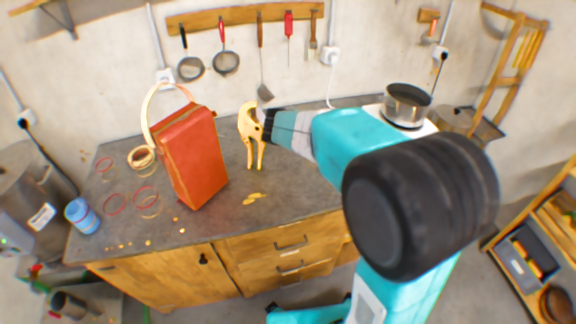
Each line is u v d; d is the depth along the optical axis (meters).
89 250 0.609
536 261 1.195
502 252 1.274
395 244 0.141
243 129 0.753
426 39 1.123
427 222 0.123
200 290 1.001
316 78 1.121
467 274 1.338
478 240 1.513
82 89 0.787
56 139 0.868
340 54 1.066
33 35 0.573
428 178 0.134
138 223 0.696
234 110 1.109
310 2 0.846
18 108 0.701
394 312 0.184
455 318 1.144
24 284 0.763
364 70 1.163
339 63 1.098
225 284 1.018
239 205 0.763
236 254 0.834
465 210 0.132
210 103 1.045
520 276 1.127
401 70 1.225
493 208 0.143
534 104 1.143
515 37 0.911
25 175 0.577
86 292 0.876
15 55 0.579
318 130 0.252
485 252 1.438
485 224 0.144
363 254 0.191
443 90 1.430
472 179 0.139
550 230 0.932
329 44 0.997
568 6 0.765
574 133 0.920
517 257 1.156
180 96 0.975
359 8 0.929
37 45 0.601
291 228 0.813
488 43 1.250
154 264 0.742
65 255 0.583
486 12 1.079
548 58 0.976
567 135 0.964
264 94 1.001
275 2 0.817
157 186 0.809
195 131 0.607
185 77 0.853
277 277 1.119
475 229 0.139
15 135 0.761
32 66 0.636
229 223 0.715
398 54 1.148
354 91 1.238
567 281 0.979
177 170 0.606
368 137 0.212
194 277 0.888
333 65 1.023
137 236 0.663
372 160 0.154
